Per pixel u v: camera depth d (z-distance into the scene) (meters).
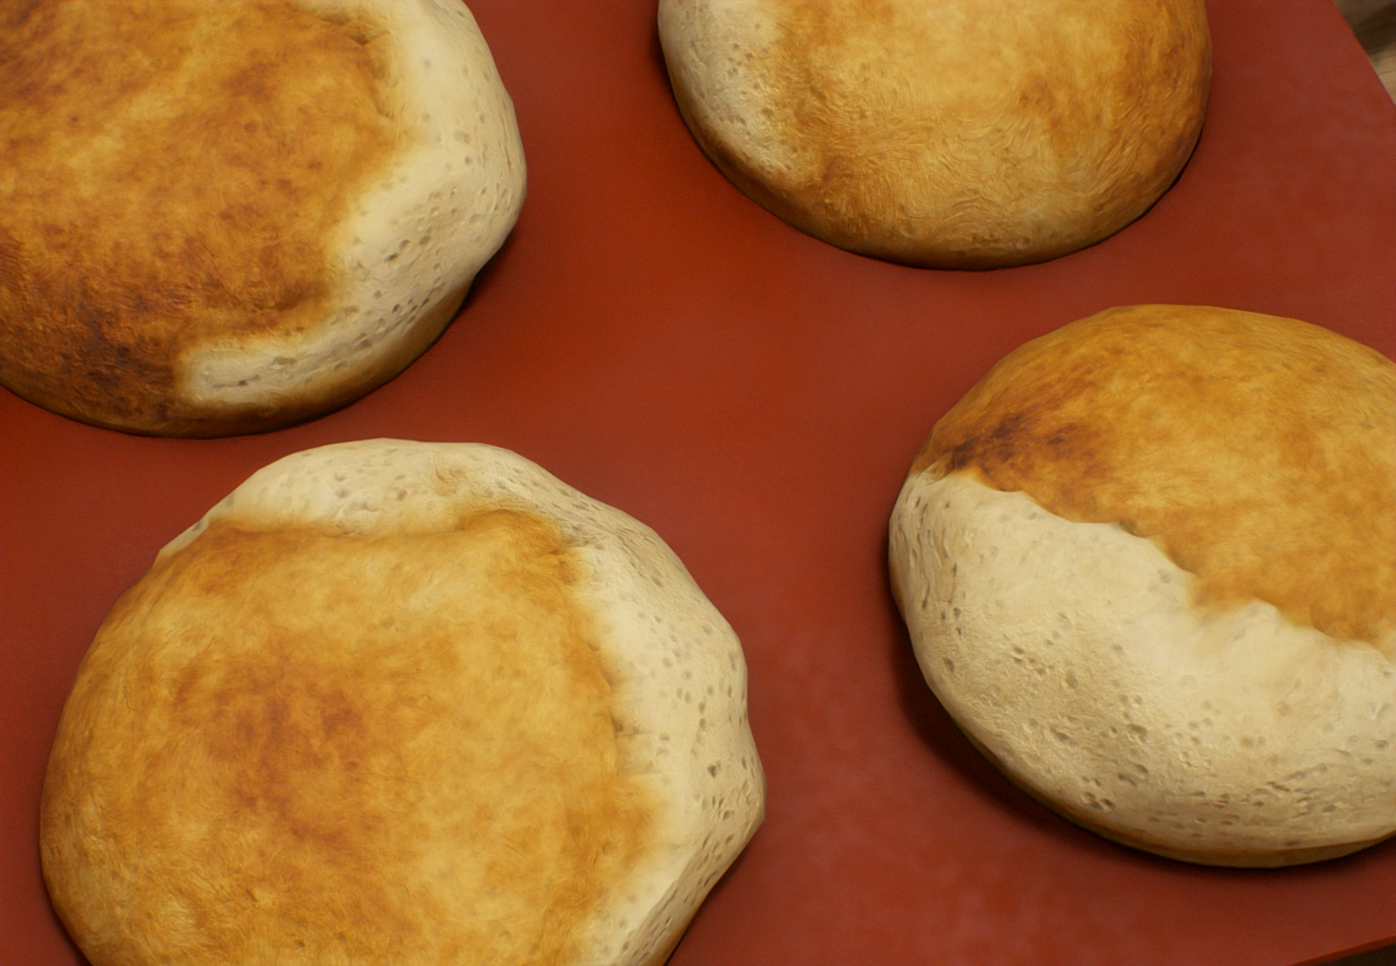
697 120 0.372
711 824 0.302
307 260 0.336
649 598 0.306
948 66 0.357
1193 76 0.373
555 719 0.297
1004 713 0.313
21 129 0.340
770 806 0.323
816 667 0.333
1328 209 0.377
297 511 0.313
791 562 0.341
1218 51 0.391
